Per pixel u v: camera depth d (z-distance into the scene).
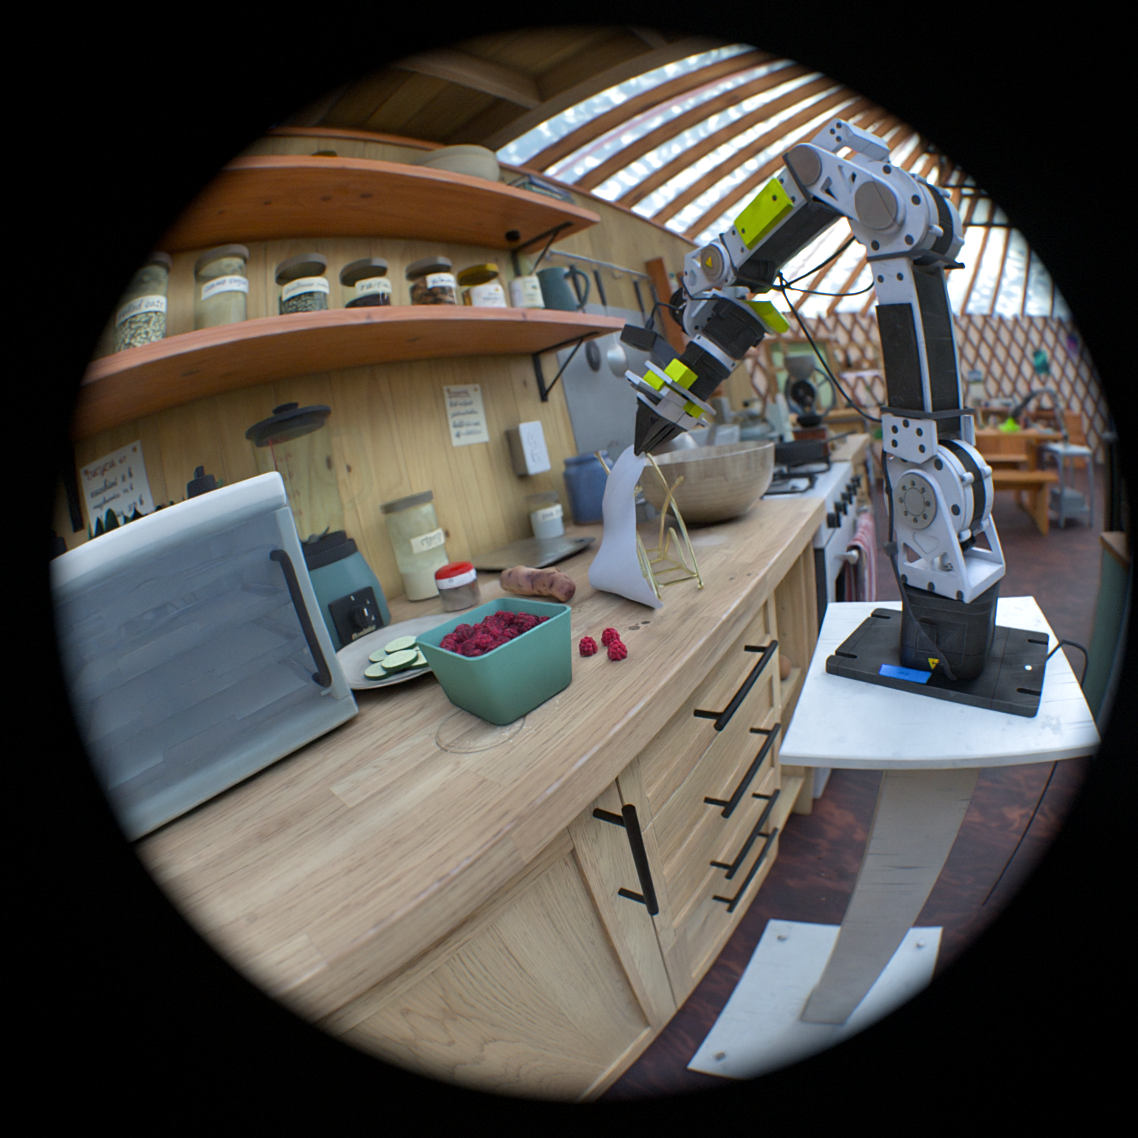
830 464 1.323
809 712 0.343
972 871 0.714
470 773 0.321
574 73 0.760
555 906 0.359
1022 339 4.332
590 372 1.326
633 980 0.454
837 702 0.343
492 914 0.293
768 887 0.970
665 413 0.532
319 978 0.144
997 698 0.253
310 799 0.299
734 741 0.660
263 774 0.334
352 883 0.214
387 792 0.306
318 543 0.594
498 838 0.254
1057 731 0.197
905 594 0.324
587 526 1.129
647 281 1.511
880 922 0.393
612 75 0.744
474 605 0.716
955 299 4.526
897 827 0.356
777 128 2.060
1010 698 0.245
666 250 1.736
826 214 0.321
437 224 0.802
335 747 0.375
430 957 0.243
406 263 0.839
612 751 0.342
